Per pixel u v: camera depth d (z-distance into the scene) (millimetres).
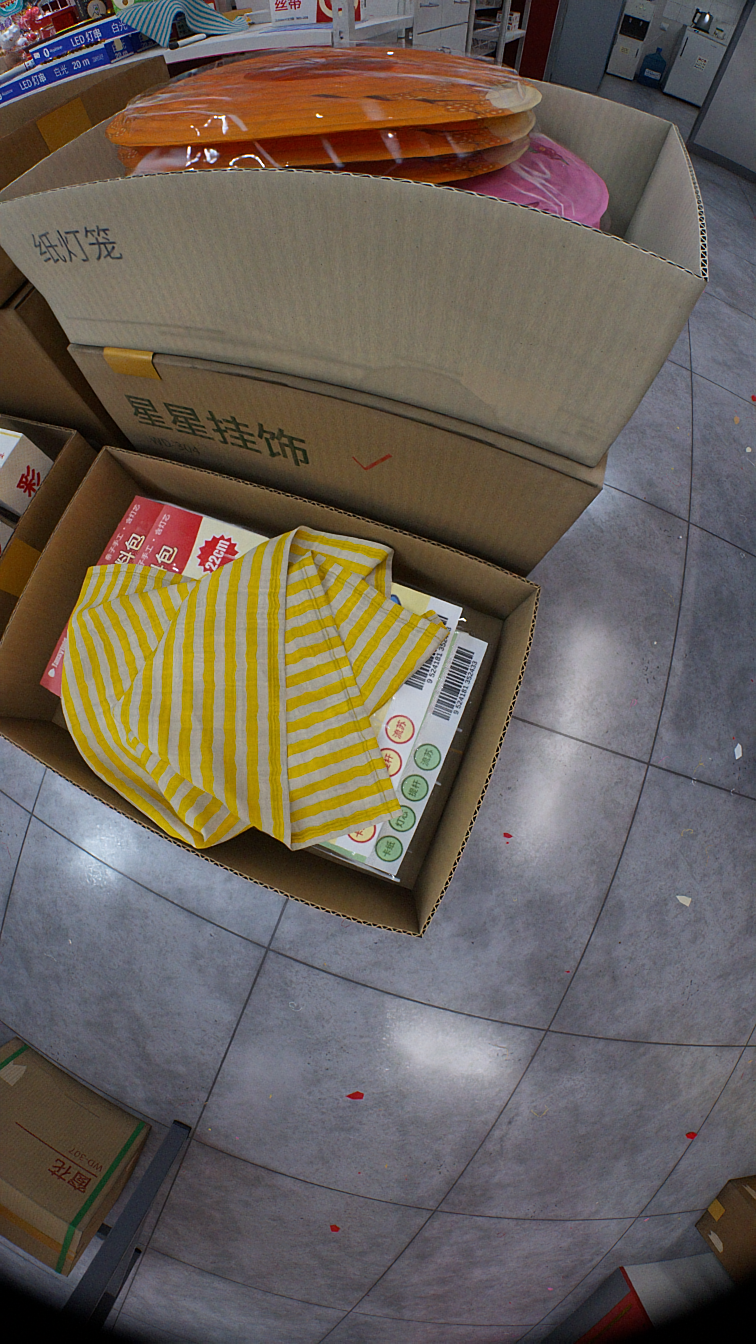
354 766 311
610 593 864
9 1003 638
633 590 865
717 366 1050
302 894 269
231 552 359
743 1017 615
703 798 755
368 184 111
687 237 121
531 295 135
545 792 770
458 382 193
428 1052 643
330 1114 603
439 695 352
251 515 396
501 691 330
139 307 199
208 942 703
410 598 347
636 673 822
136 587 350
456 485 264
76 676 324
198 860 744
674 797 758
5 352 266
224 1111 598
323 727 315
